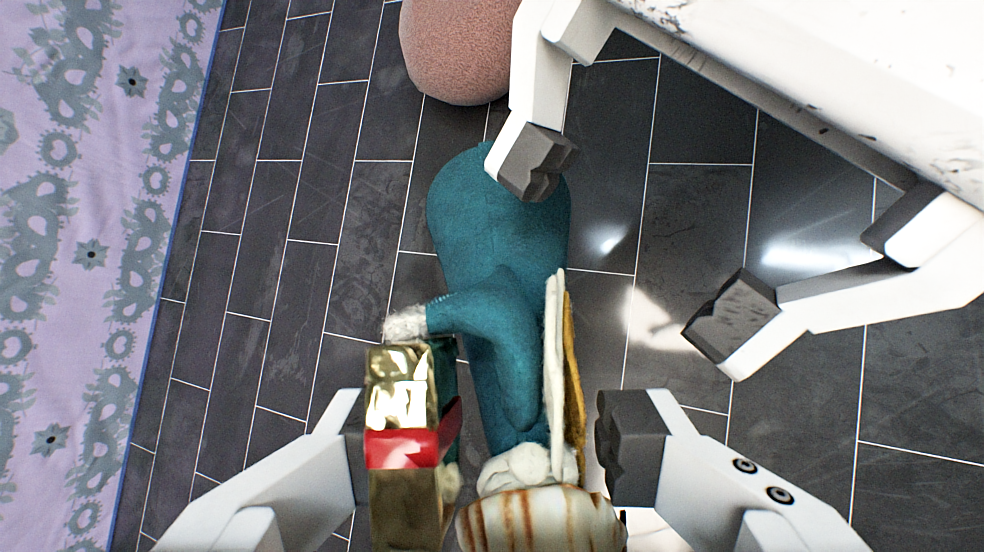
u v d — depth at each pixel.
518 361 0.082
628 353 0.354
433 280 0.430
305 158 0.519
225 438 0.504
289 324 0.492
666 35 0.097
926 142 0.056
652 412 0.080
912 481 0.277
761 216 0.332
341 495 0.077
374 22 0.508
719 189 0.345
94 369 0.519
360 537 0.421
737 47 0.067
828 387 0.301
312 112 0.525
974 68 0.052
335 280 0.476
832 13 0.059
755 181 0.337
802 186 0.324
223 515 0.057
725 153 0.347
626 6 0.078
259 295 0.515
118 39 0.504
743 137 0.344
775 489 0.060
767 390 0.315
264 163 0.544
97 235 0.508
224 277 0.542
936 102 0.055
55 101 0.457
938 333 0.283
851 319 0.070
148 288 0.569
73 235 0.486
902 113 0.057
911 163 0.059
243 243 0.538
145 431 0.559
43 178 0.455
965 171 0.055
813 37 0.061
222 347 0.527
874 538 0.280
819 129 0.084
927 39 0.054
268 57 0.570
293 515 0.068
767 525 0.055
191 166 0.598
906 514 0.276
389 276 0.450
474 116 0.439
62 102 0.463
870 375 0.293
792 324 0.075
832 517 0.056
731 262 0.335
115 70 0.506
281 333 0.494
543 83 0.100
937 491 0.272
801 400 0.306
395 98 0.480
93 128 0.492
